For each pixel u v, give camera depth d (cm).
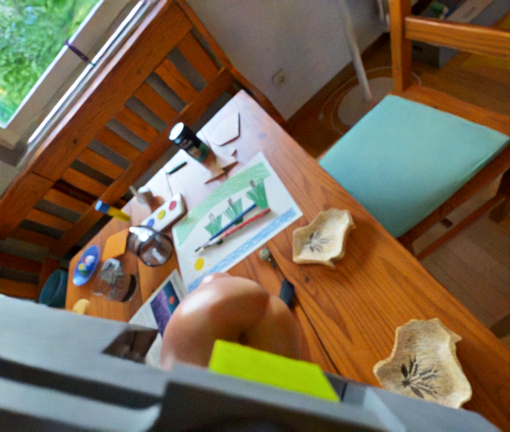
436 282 31.7
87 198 139.5
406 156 67.3
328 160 81.5
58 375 5.5
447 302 30.3
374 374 31.4
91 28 107.3
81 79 117.9
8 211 125.9
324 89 155.8
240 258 50.3
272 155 57.0
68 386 5.5
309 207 46.2
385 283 34.7
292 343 13.5
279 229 47.9
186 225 64.0
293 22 126.0
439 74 123.4
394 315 32.7
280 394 5.1
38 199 127.5
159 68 109.7
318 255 40.6
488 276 84.8
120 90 109.7
